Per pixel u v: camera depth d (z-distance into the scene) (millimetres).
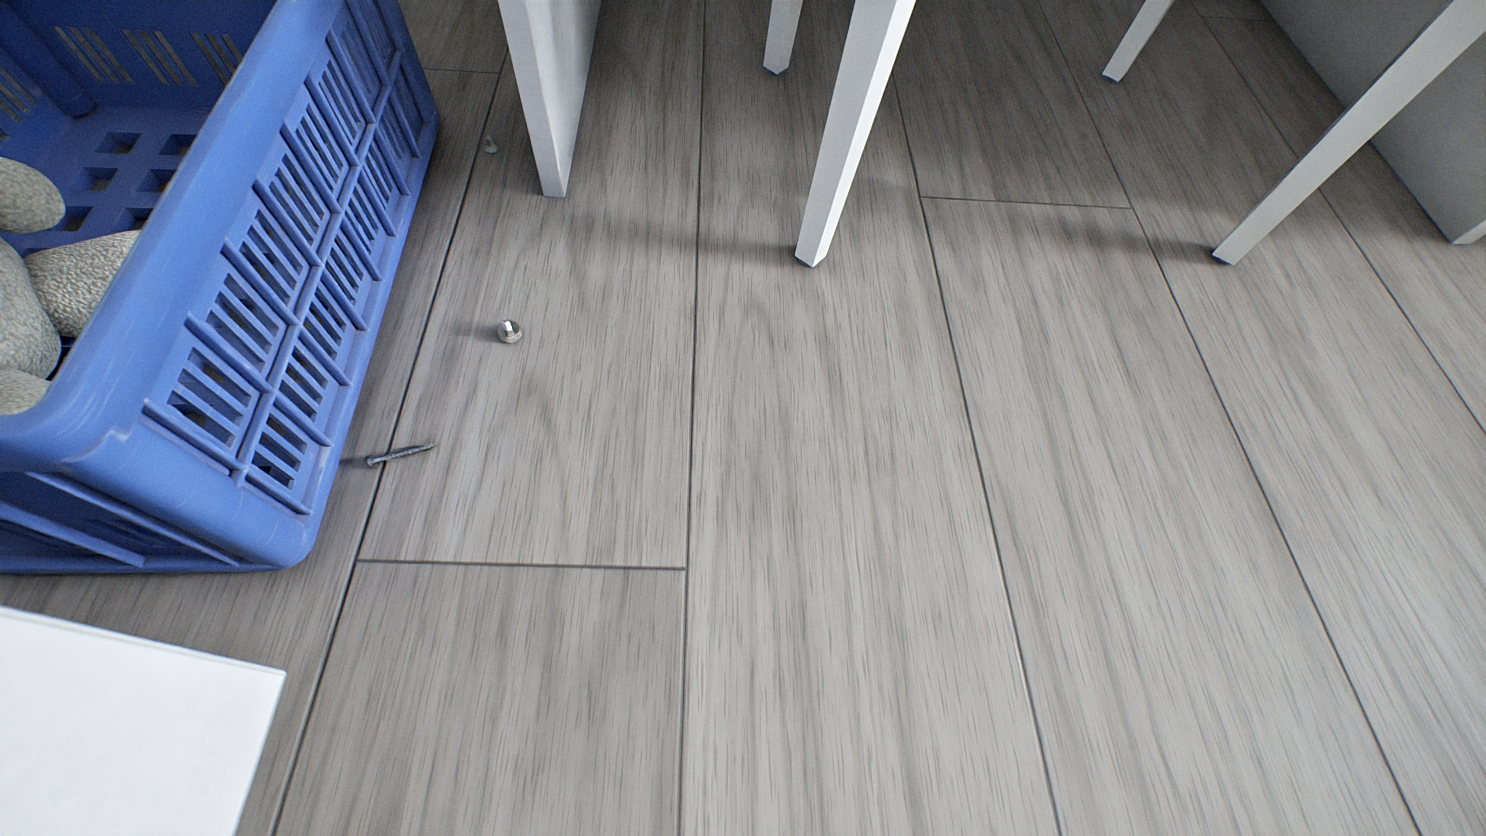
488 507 376
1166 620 367
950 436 420
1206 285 504
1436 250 541
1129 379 452
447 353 429
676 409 418
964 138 579
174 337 249
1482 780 334
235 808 222
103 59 477
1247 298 499
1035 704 339
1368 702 350
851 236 508
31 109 473
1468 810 326
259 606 341
